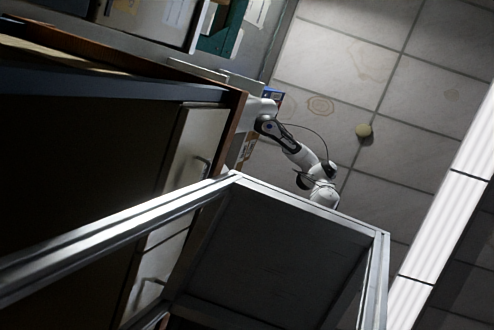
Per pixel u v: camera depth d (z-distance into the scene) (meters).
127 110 0.551
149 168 0.571
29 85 0.316
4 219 0.590
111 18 0.438
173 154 0.569
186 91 0.551
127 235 0.376
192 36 0.596
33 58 0.534
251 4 1.544
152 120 0.554
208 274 0.682
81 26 0.838
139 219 0.385
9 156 0.567
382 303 0.427
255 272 0.680
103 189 0.579
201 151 0.652
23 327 0.635
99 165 0.570
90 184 0.577
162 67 0.685
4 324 0.634
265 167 2.255
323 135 2.209
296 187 2.284
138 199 0.582
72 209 0.586
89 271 0.611
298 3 2.041
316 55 2.103
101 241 0.329
